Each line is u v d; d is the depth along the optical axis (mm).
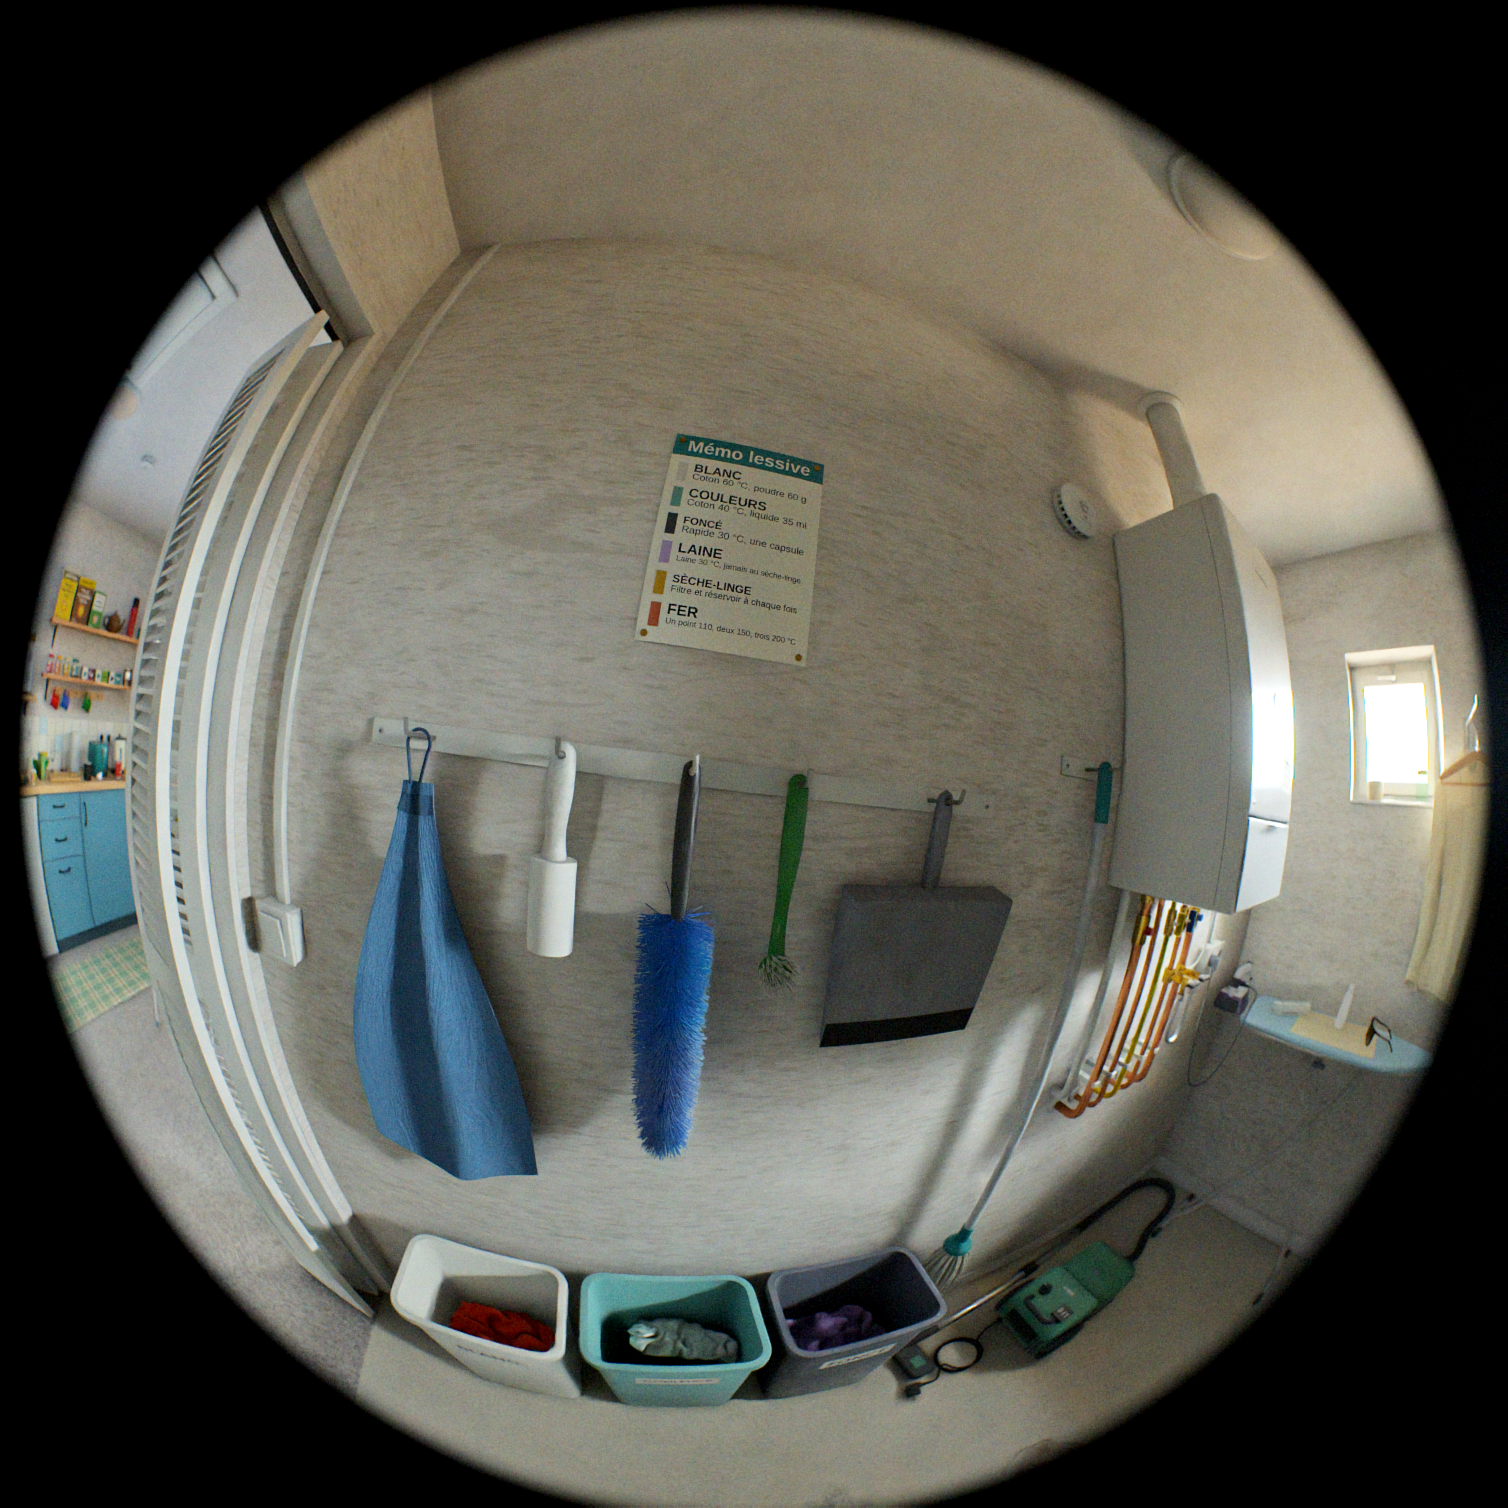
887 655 591
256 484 307
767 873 560
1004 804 635
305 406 331
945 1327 532
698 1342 404
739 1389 375
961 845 618
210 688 323
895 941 527
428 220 254
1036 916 656
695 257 523
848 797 576
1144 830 626
